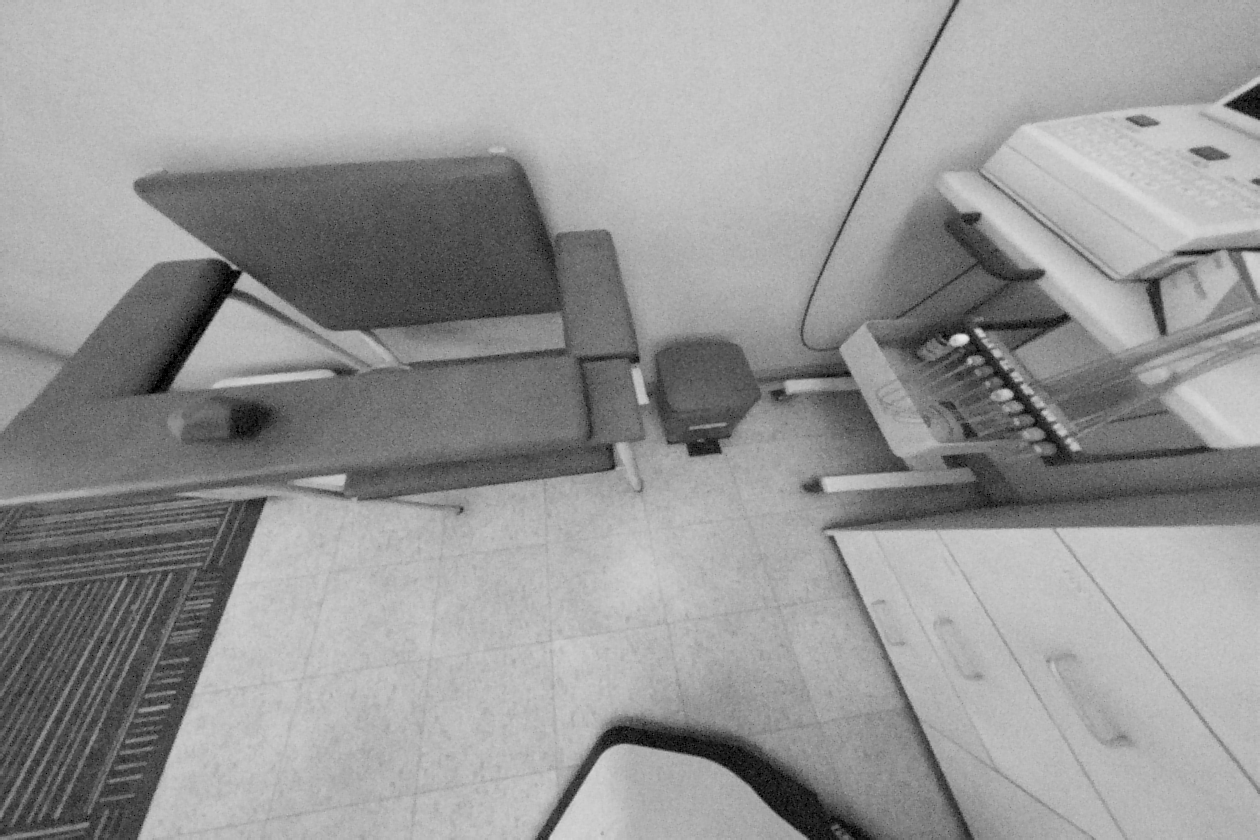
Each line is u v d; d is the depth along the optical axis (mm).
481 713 824
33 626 917
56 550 1016
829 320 973
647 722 815
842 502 1088
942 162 555
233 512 1074
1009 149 493
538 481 1125
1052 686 462
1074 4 390
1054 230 452
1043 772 497
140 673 865
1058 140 446
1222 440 307
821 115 466
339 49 351
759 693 843
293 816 736
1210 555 309
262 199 421
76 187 436
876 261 761
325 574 981
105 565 995
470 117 419
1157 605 348
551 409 320
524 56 373
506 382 334
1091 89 479
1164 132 430
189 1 311
